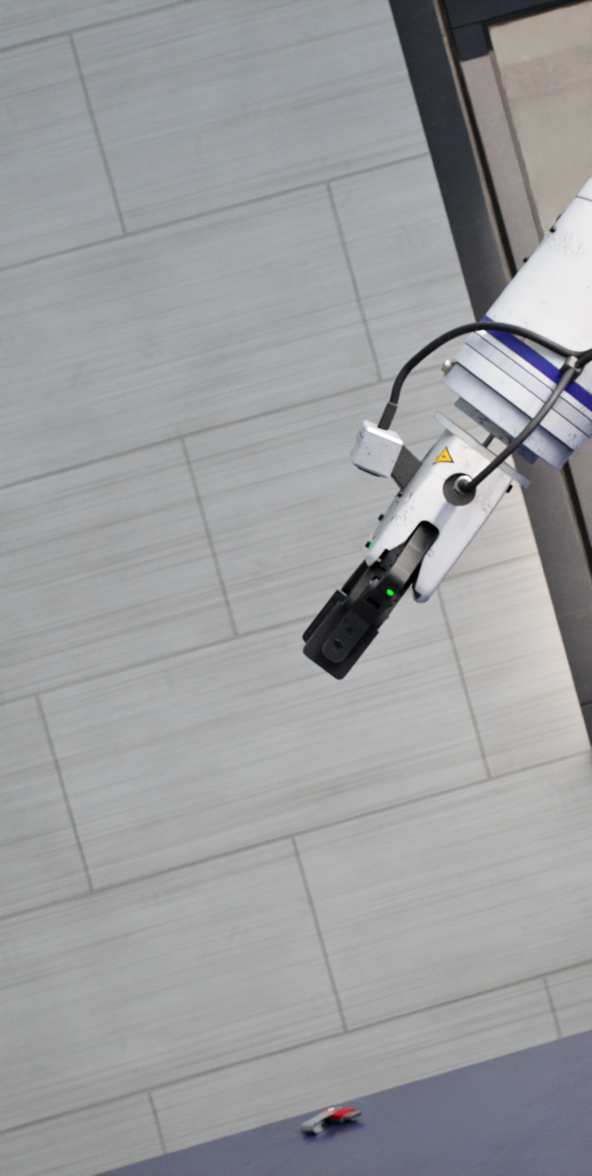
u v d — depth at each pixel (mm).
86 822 3576
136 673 3574
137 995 3589
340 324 3577
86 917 3581
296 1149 2703
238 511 3576
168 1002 3592
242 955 3597
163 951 3589
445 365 1872
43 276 3548
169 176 3555
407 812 3606
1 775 3566
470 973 3619
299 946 3602
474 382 1843
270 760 3591
